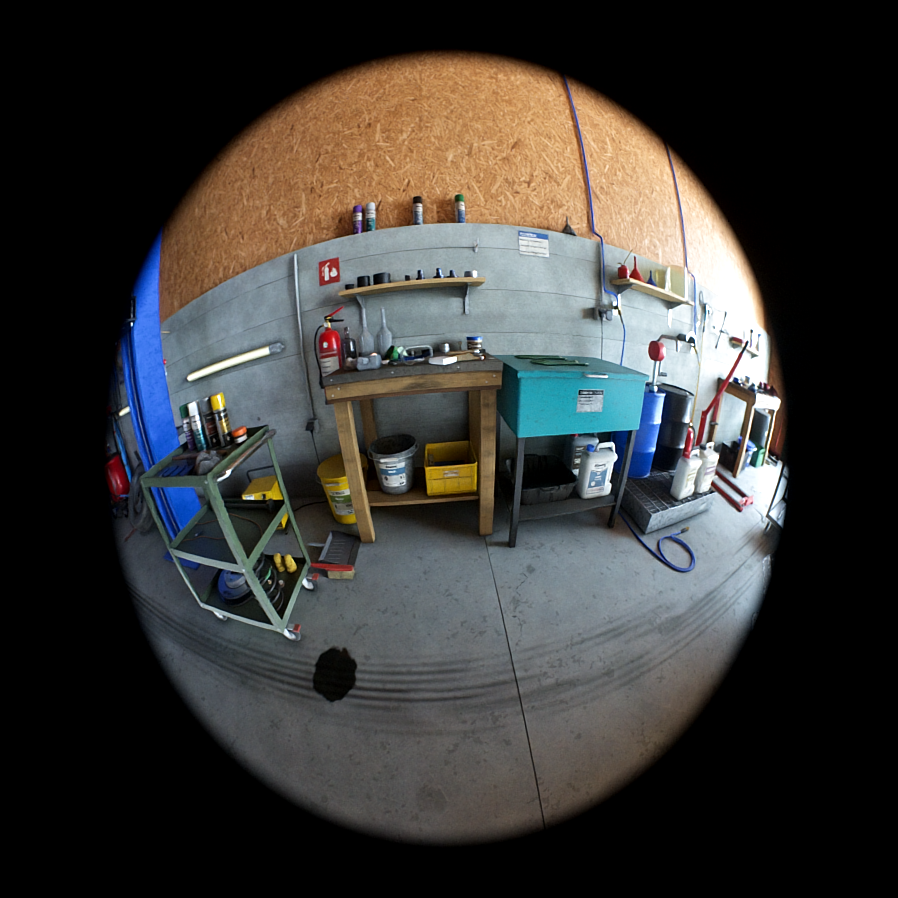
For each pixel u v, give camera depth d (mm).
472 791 447
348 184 1260
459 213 1343
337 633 992
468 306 1549
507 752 558
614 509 1411
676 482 1342
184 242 1120
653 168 1106
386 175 1264
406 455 1487
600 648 830
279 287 1399
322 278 1416
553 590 1148
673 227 1324
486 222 1432
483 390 1233
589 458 1379
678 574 1011
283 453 1831
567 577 1201
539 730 607
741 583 735
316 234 1375
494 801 406
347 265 1407
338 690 759
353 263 1406
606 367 1212
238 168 993
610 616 949
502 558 1376
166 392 1051
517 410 1150
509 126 1118
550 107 1002
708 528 1209
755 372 1727
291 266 1357
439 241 1393
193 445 832
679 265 1462
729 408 1902
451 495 1530
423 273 1465
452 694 774
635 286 1373
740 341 1452
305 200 1260
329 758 511
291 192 1213
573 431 1189
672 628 771
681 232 1328
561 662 825
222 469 639
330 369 1484
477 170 1280
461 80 919
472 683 808
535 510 1431
